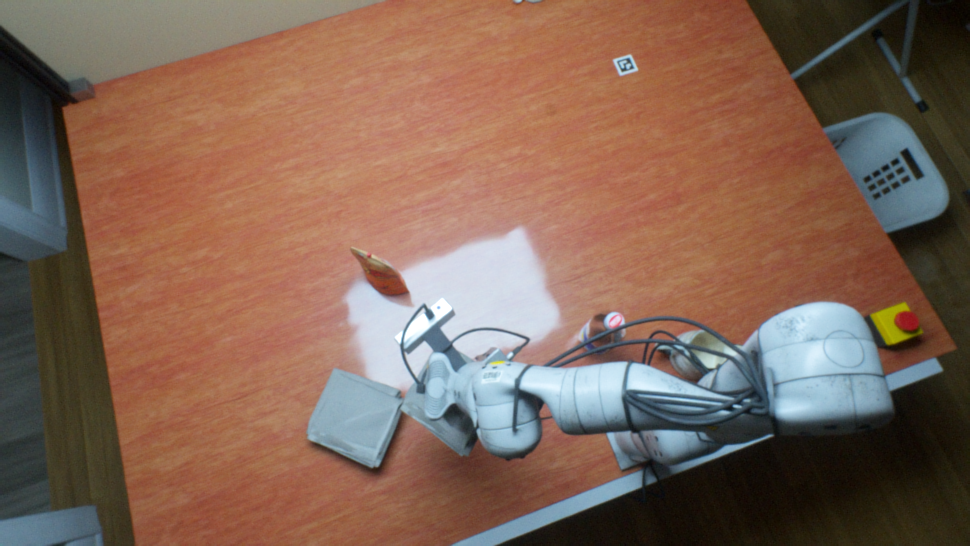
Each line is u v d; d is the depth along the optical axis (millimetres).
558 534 1825
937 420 1923
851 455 1891
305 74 1456
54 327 2028
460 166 1379
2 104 2039
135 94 1440
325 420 1167
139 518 1156
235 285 1295
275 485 1172
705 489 1862
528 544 1817
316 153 1391
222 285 1295
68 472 1888
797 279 1293
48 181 2130
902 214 1993
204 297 1287
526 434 629
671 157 1383
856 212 1339
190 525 1151
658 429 573
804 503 1849
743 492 1859
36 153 2114
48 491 1872
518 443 626
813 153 1384
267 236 1329
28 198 2015
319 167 1380
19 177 2004
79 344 2010
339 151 1392
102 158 1389
